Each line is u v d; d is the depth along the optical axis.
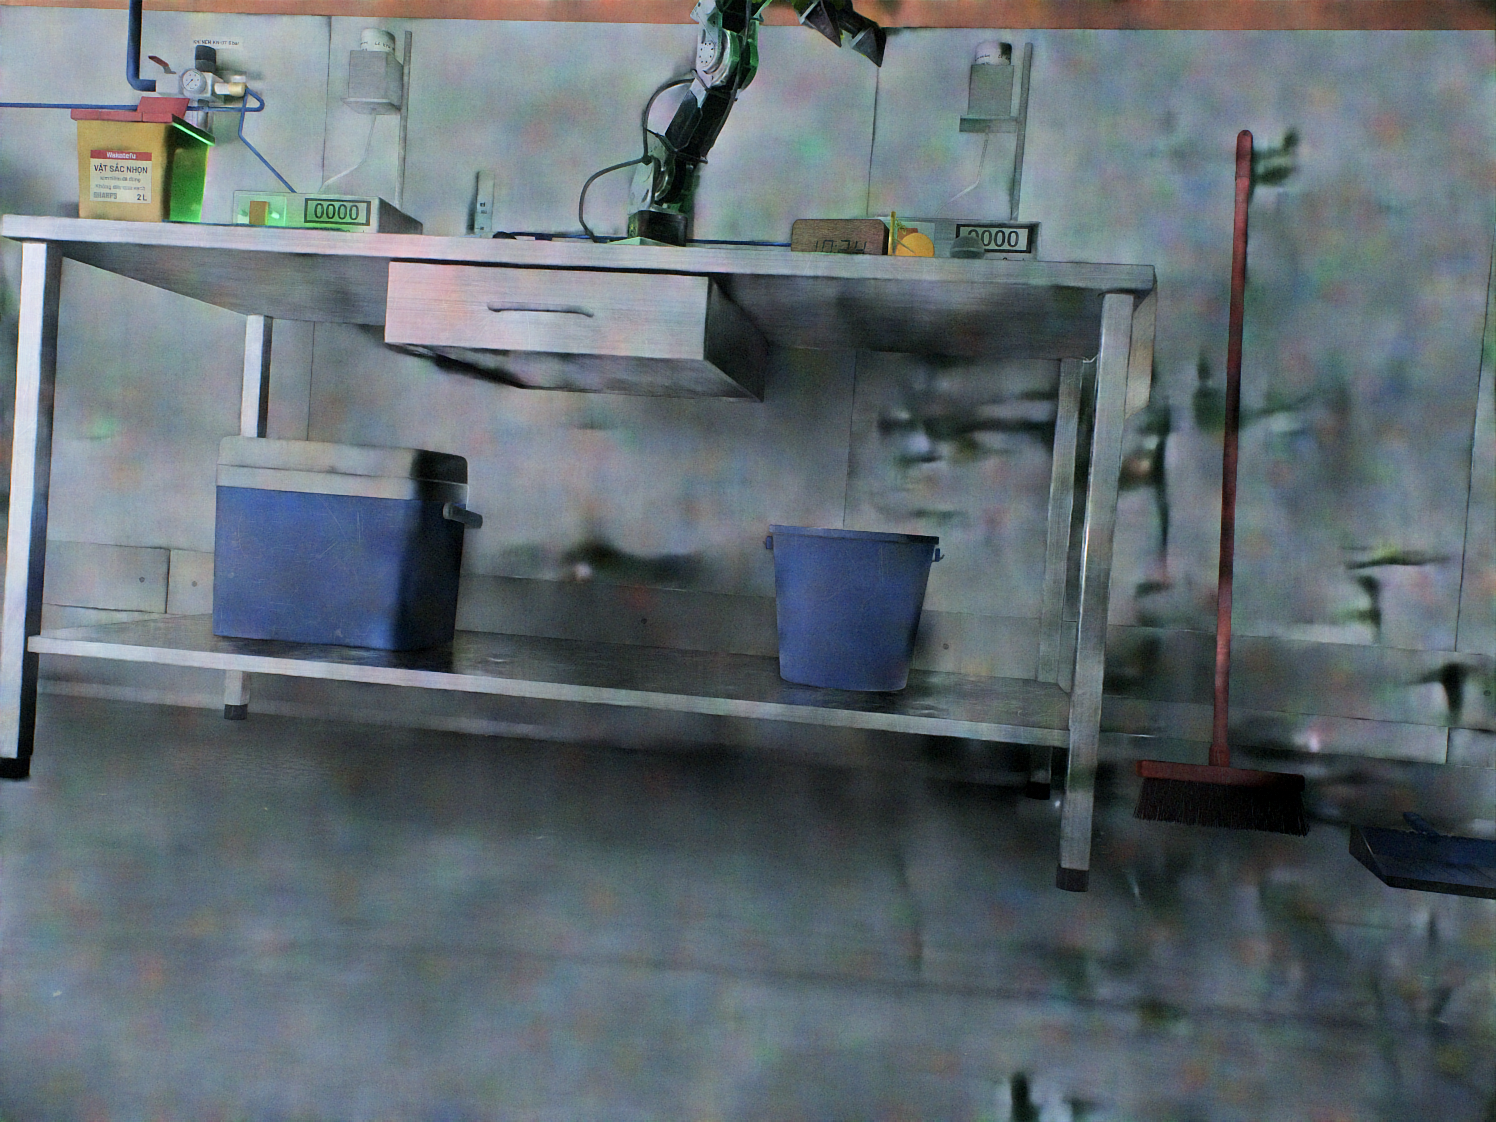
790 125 2.617
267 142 2.779
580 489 2.692
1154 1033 1.298
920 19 2.575
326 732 2.600
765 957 1.435
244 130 2.786
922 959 1.467
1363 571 2.472
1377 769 2.471
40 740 2.338
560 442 2.696
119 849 1.685
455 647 2.295
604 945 1.436
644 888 1.666
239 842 1.753
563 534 2.698
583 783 2.282
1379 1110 1.161
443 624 2.328
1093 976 1.455
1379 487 2.466
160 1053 1.095
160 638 2.125
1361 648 2.468
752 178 2.630
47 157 2.853
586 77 2.676
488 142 2.709
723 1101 1.074
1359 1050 1.299
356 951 1.365
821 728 2.623
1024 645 2.558
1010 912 1.680
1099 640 1.795
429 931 1.443
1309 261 2.478
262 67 2.778
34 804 1.886
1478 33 2.430
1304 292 2.480
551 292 1.892
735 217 2.636
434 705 2.742
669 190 2.006
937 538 2.134
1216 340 2.504
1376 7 2.454
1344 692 2.473
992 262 1.788
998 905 1.708
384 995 1.250
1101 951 1.547
